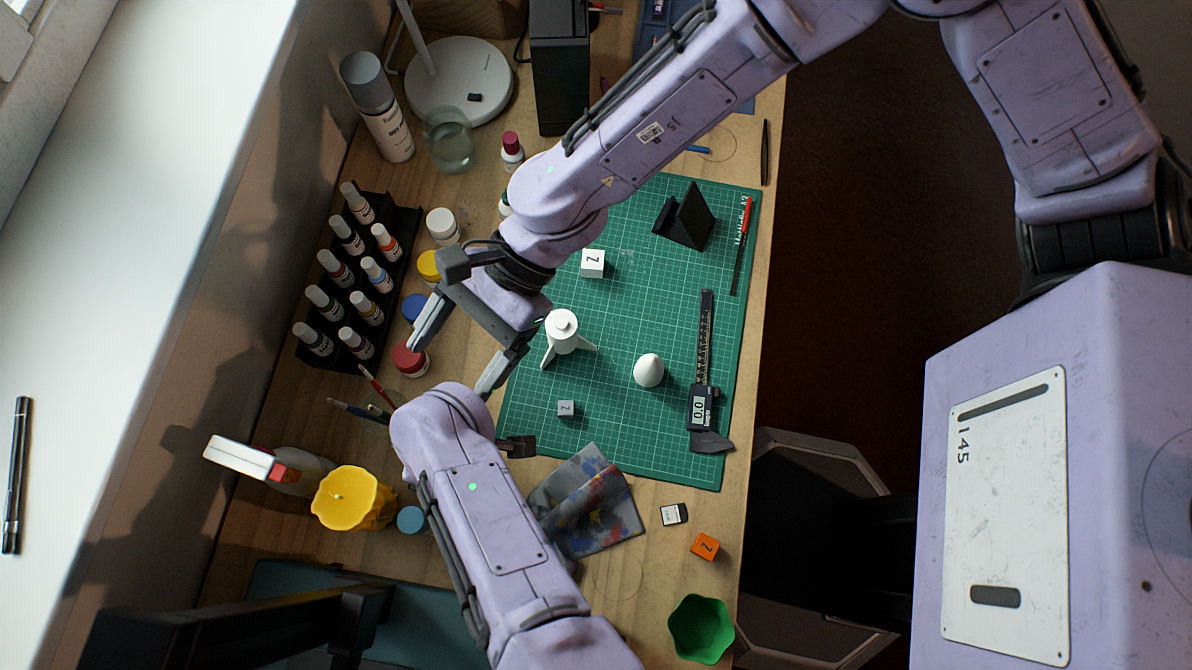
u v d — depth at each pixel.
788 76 1.937
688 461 0.819
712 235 0.919
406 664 0.679
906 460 1.580
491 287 0.586
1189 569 0.364
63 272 0.616
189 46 0.700
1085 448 0.407
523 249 0.560
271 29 0.708
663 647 0.754
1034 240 0.513
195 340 0.700
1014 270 1.741
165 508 0.696
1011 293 1.720
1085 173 0.448
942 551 0.547
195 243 0.626
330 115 0.909
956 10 0.386
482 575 0.428
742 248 0.913
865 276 1.733
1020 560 0.444
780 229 1.776
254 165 0.753
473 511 0.472
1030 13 0.391
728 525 0.798
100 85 0.684
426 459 0.517
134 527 0.653
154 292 0.610
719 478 0.812
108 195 0.642
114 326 0.599
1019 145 0.451
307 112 0.848
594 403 0.842
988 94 0.430
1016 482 0.466
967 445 0.539
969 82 0.427
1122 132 0.434
